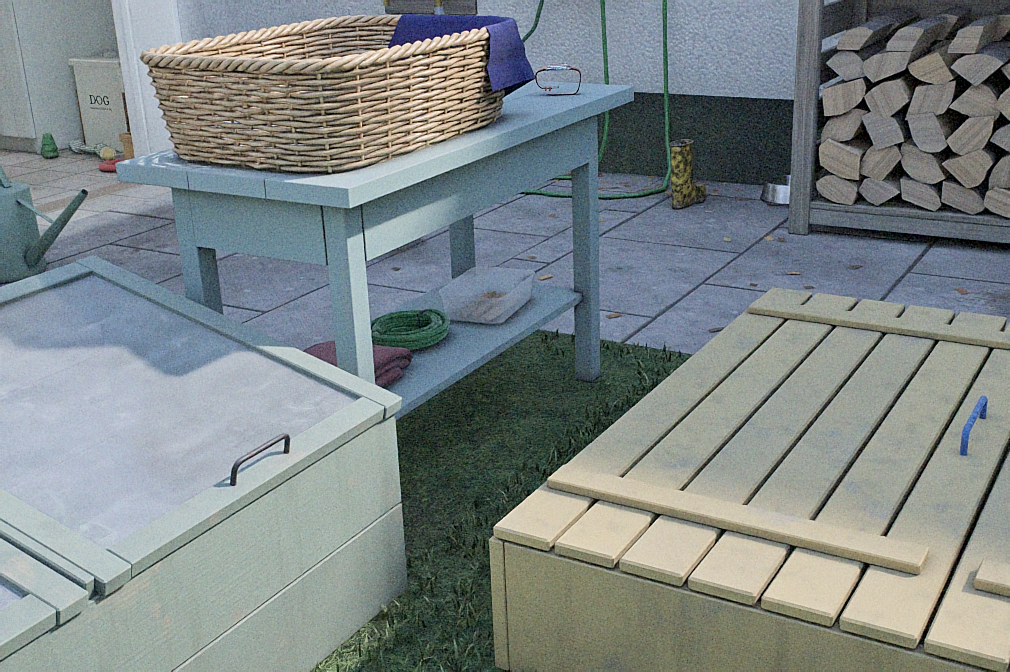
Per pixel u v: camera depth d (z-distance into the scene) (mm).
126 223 4052
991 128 3249
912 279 3169
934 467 1687
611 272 3329
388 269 3438
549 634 1588
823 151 3491
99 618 1316
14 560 1306
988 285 3099
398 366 2141
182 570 1417
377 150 1857
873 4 3790
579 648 1569
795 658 1403
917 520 1551
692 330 2874
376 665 1675
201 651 1468
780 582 1426
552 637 1587
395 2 4714
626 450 1774
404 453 2304
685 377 2026
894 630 1329
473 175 2055
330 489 1644
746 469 1702
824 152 3491
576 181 2457
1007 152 3340
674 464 1725
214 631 1482
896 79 3348
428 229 1960
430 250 3604
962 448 1715
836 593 1400
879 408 1879
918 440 1768
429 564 1920
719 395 1950
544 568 1556
